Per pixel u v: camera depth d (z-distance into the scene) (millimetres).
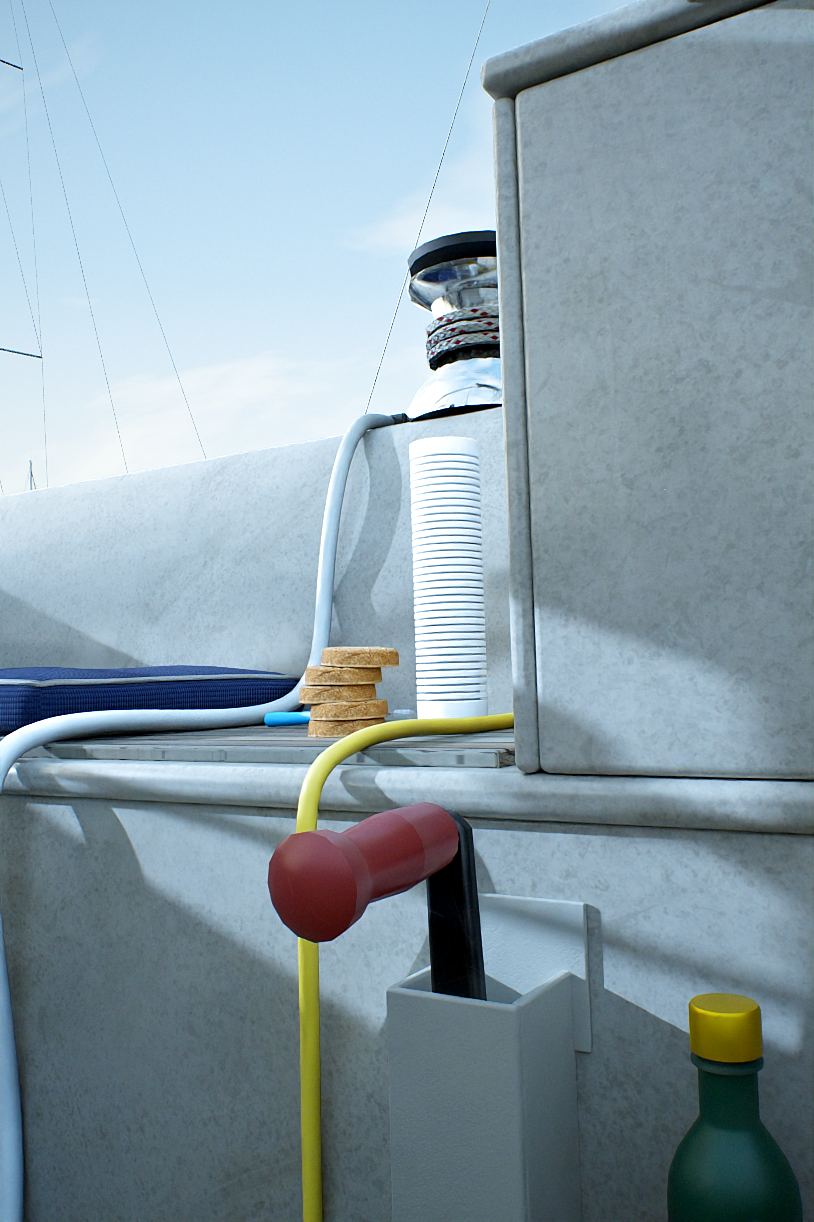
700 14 502
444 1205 489
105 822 711
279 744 687
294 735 793
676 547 500
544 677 533
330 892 394
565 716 527
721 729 486
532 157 548
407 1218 499
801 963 473
